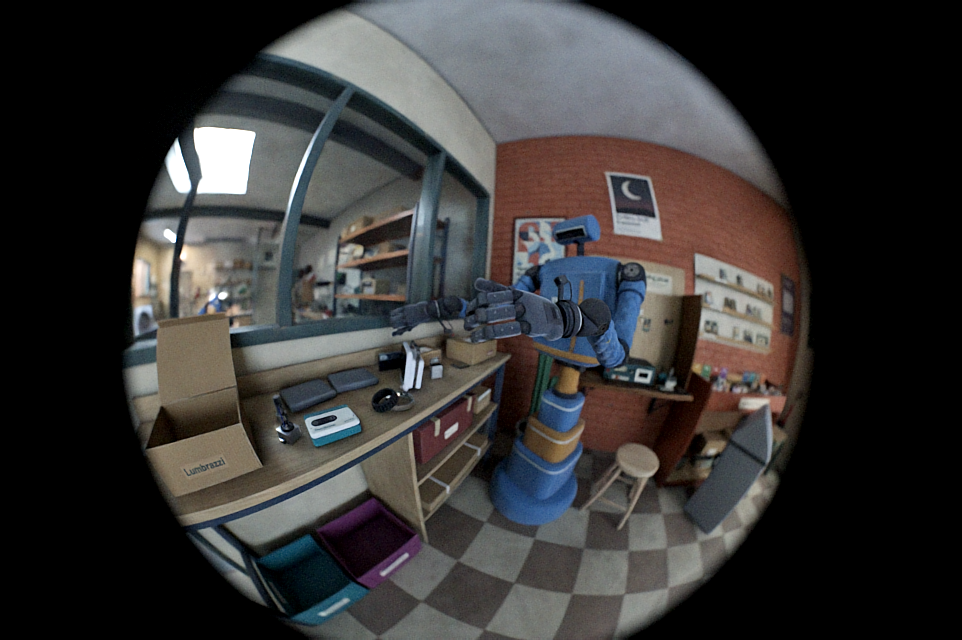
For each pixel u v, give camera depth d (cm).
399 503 58.7
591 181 111.4
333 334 59.8
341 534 45.8
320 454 25.4
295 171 134.7
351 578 23.0
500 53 34.7
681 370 81.5
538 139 123.4
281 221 233.8
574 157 112.6
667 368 98.0
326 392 44.2
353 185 213.1
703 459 52.0
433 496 65.3
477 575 41.7
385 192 229.2
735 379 52.0
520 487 86.1
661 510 47.5
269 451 19.9
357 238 208.3
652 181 82.3
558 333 28.5
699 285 77.1
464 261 178.4
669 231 85.9
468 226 172.3
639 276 50.5
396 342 87.7
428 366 81.4
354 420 34.3
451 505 87.8
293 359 46.8
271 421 27.7
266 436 22.9
